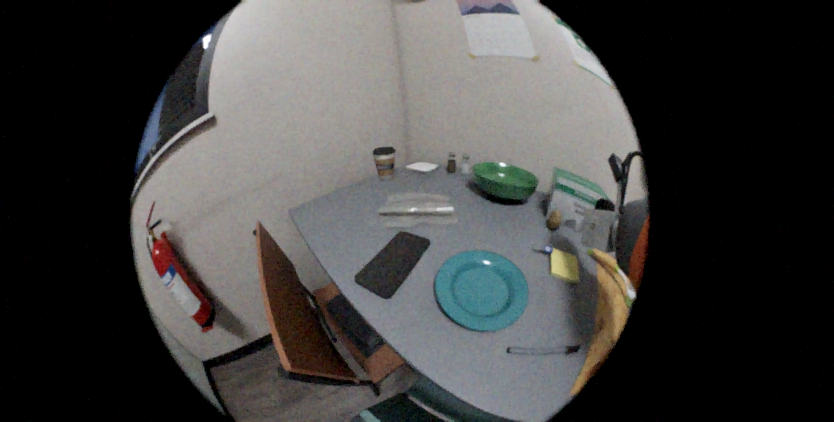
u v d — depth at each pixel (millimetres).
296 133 539
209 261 410
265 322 652
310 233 405
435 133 765
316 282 823
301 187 630
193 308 247
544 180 467
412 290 249
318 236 392
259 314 621
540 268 230
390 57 638
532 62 276
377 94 692
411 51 603
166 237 221
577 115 249
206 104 266
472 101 555
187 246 321
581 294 145
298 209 532
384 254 311
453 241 334
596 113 163
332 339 743
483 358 139
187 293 241
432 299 230
